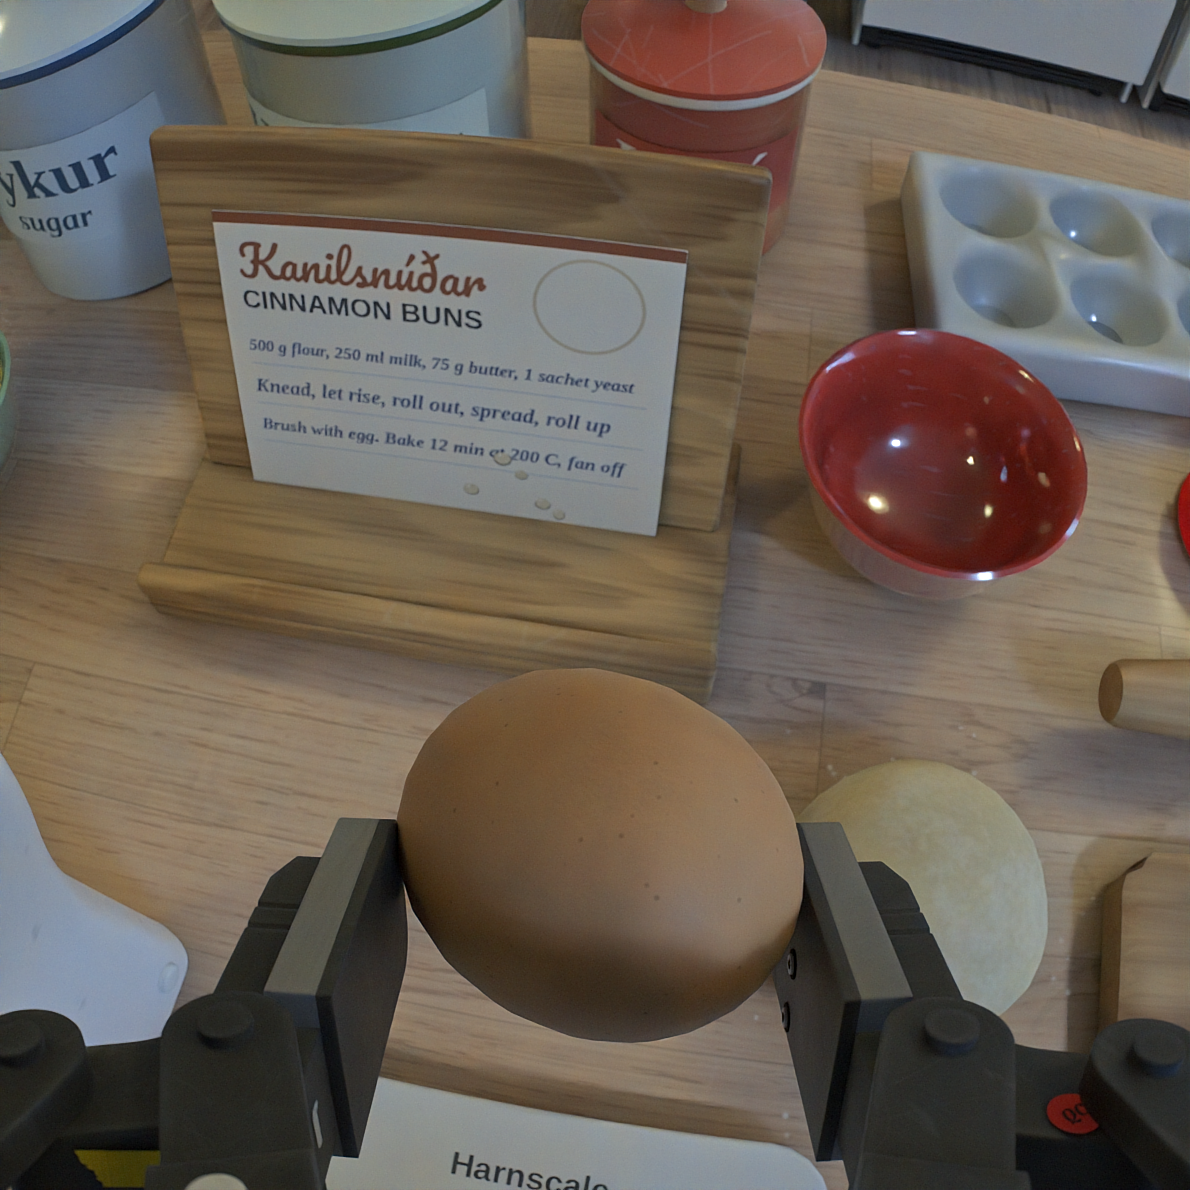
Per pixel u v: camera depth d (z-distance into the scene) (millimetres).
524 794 103
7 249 455
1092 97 1938
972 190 443
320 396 342
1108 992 292
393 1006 119
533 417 336
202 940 309
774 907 101
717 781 102
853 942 99
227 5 325
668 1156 265
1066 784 334
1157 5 1617
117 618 361
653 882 95
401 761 338
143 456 395
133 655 355
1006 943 265
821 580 370
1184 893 297
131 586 367
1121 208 429
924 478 379
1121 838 324
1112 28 1690
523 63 378
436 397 336
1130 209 426
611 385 323
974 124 495
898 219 457
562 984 99
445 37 328
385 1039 114
